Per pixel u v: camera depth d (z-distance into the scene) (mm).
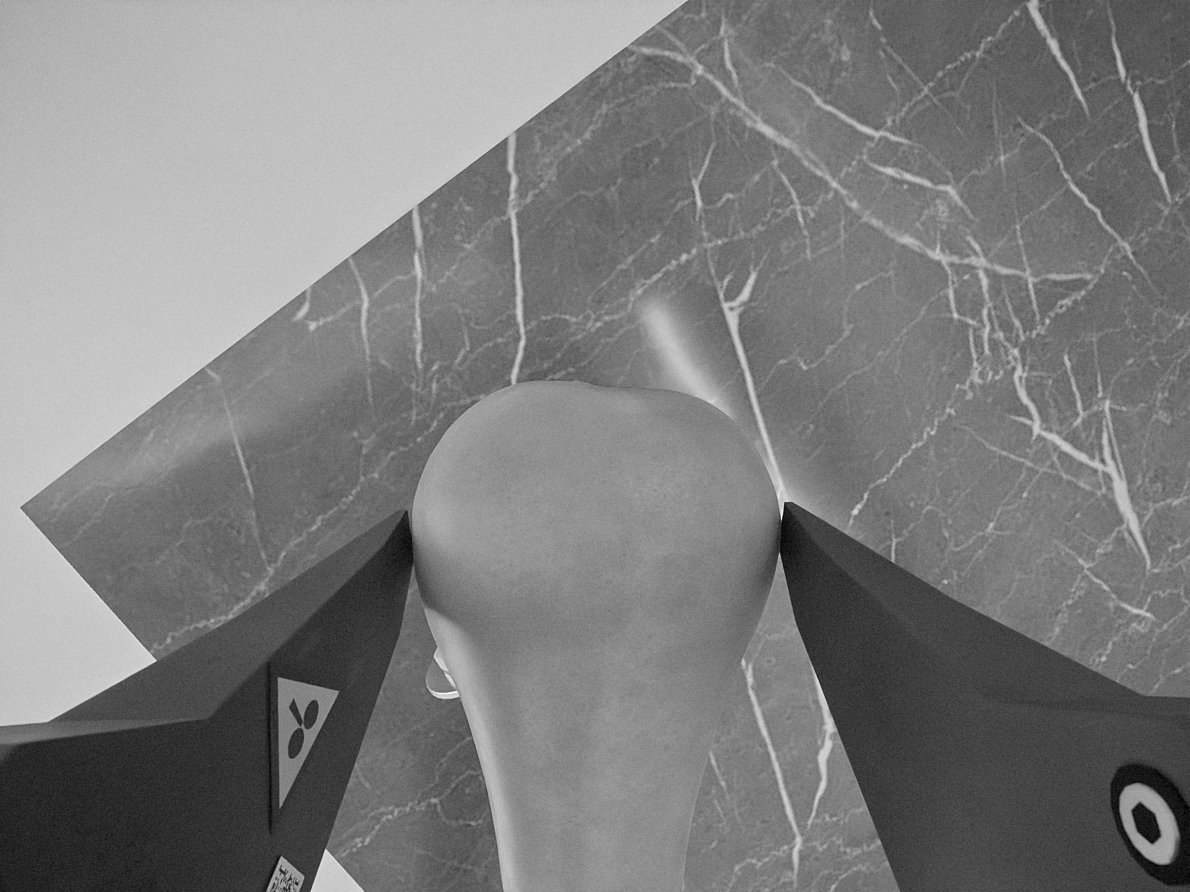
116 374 237
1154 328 260
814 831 271
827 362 253
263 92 231
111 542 241
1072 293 257
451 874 262
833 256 249
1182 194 256
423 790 258
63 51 225
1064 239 255
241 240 235
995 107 248
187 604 245
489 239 240
